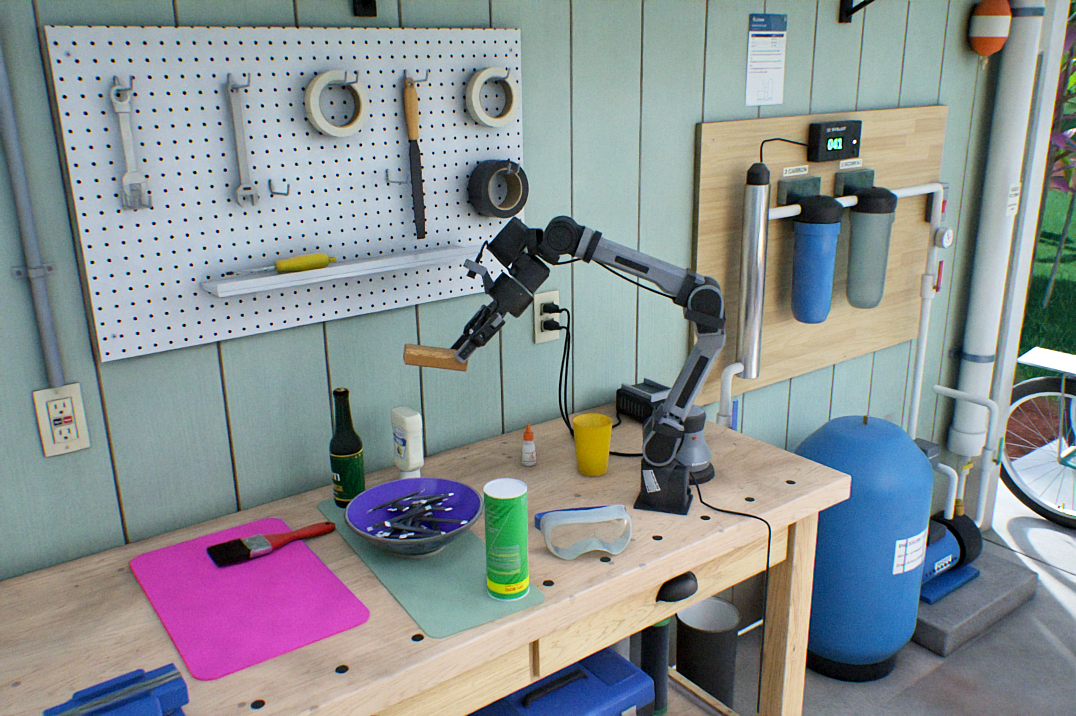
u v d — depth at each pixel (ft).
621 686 6.501
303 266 5.398
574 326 7.062
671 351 7.772
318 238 5.575
